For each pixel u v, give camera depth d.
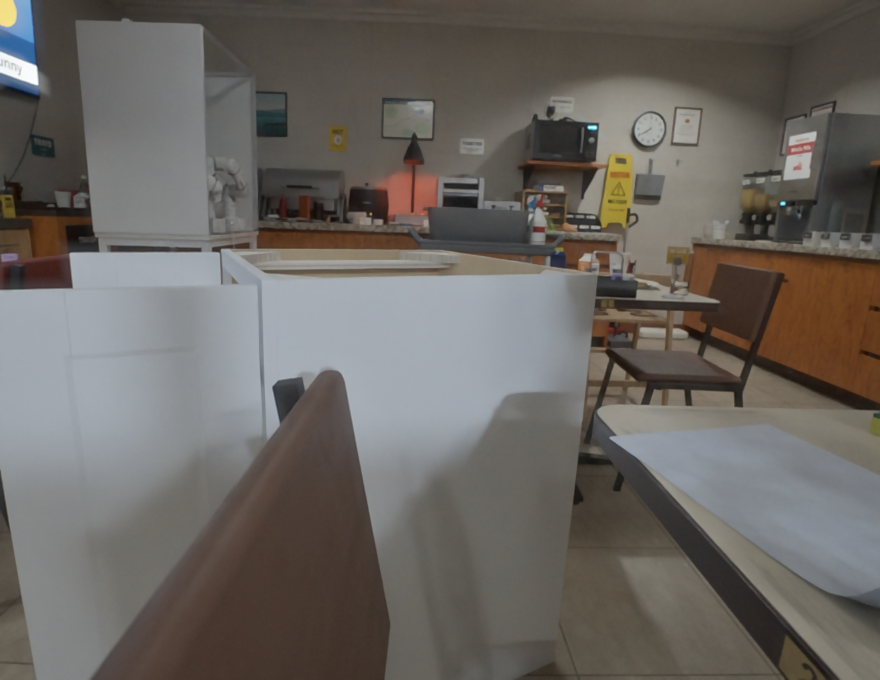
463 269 1.369
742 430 0.557
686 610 1.303
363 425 0.797
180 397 0.673
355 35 4.180
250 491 0.229
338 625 0.304
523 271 1.135
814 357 3.139
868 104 3.507
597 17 4.095
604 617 1.273
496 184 4.458
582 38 4.217
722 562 0.342
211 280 1.220
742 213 4.460
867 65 3.517
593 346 4.155
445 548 0.923
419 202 4.478
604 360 3.748
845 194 3.351
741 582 0.321
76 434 0.625
